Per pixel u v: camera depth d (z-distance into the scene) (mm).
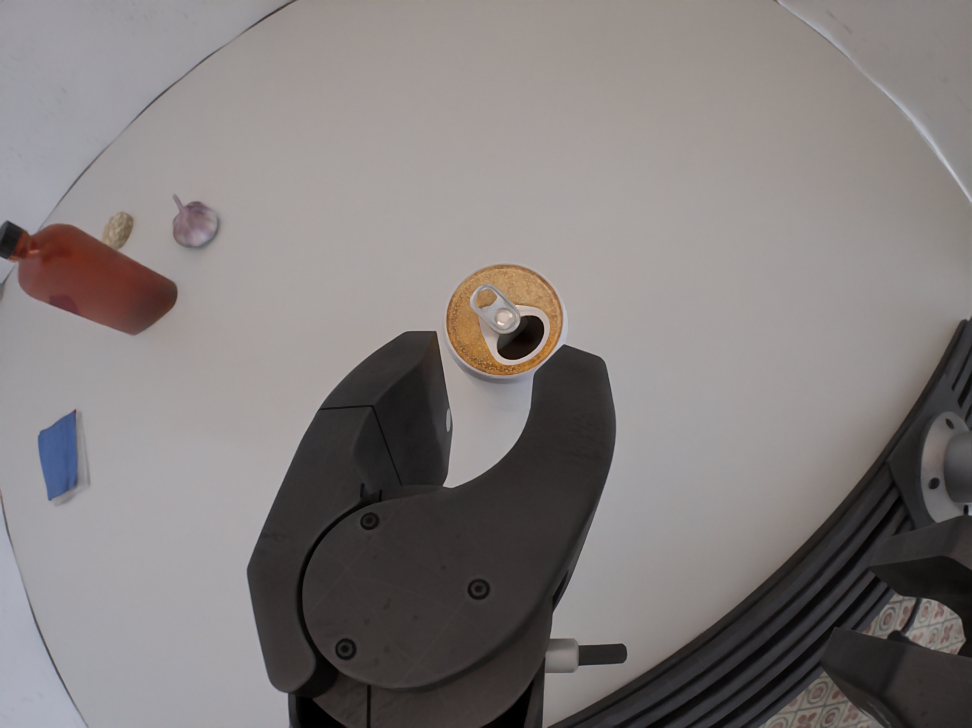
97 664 289
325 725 83
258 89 441
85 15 273
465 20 425
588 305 324
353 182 377
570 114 369
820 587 223
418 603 71
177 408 346
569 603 275
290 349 344
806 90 356
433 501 88
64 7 233
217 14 436
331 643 64
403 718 62
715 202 332
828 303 300
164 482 331
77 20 269
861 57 343
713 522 276
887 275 297
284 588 72
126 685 281
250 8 471
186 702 275
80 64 332
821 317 298
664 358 308
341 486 92
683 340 309
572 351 139
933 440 214
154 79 462
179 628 296
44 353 400
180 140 443
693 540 275
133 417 352
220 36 476
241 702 274
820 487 268
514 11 421
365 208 368
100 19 299
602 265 330
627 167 349
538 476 92
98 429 356
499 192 355
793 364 293
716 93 362
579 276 330
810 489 269
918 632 804
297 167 392
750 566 263
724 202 331
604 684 256
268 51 465
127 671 286
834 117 343
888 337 284
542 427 104
